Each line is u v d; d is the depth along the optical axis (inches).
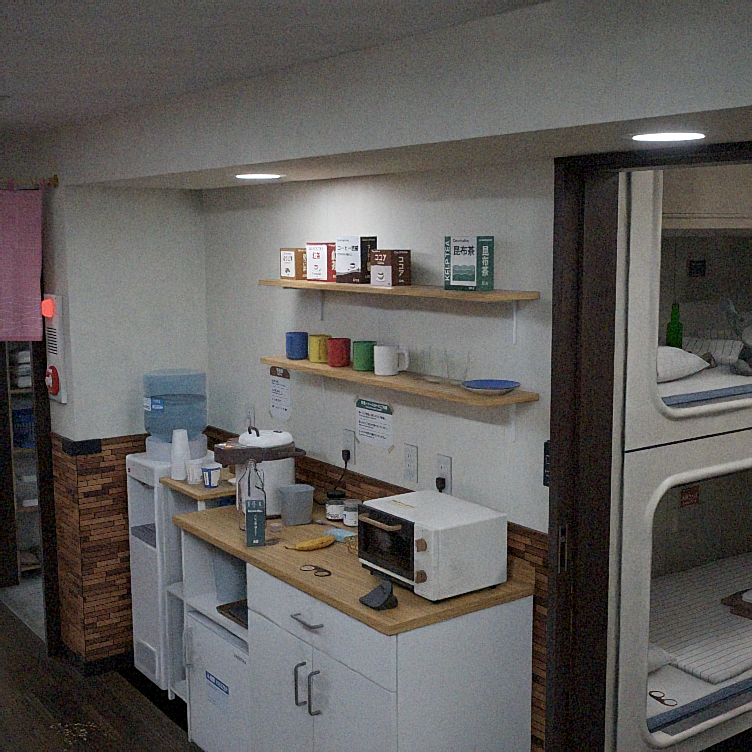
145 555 164.72
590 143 88.54
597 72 71.82
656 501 119.31
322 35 87.36
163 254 170.76
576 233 105.59
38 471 174.32
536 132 78.37
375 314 136.32
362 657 108.30
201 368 177.04
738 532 195.56
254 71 106.56
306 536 133.44
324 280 135.85
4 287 158.99
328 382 147.05
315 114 101.03
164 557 159.10
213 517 142.66
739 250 186.37
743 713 134.53
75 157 154.76
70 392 165.43
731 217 125.84
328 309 145.42
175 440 155.81
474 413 121.81
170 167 128.50
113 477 169.58
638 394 116.25
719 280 183.94
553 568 109.71
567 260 105.26
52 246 166.43
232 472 159.93
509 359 116.13
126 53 95.43
